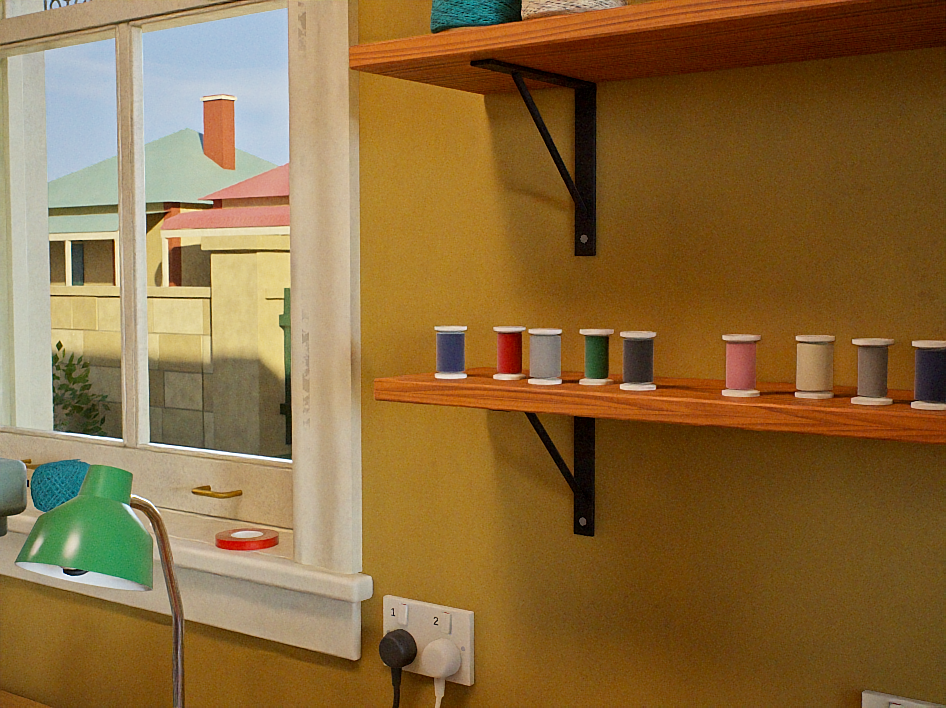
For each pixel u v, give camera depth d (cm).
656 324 114.2
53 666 172.2
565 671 122.0
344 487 135.6
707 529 112.2
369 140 133.4
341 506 135.9
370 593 135.5
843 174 103.2
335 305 134.9
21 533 169.5
